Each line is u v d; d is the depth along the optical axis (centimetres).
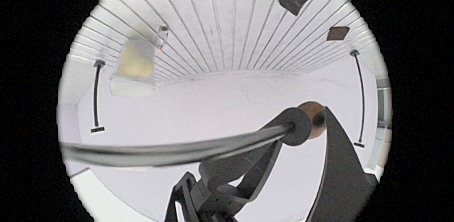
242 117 83.6
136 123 89.2
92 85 92.7
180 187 6.5
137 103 87.2
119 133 92.7
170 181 92.9
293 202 89.9
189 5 14.4
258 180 5.7
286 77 79.0
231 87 82.1
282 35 27.4
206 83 82.7
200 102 84.1
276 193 88.8
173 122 86.5
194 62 52.1
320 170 84.4
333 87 75.5
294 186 87.4
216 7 16.7
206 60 51.7
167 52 35.6
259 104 82.2
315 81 77.2
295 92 79.7
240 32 28.9
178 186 6.7
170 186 93.7
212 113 84.4
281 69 66.6
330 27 12.3
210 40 33.3
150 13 12.4
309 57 39.7
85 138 114.3
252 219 94.6
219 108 83.8
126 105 88.4
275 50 40.2
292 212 92.3
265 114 82.6
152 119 87.5
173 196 5.5
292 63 53.4
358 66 15.1
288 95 80.3
